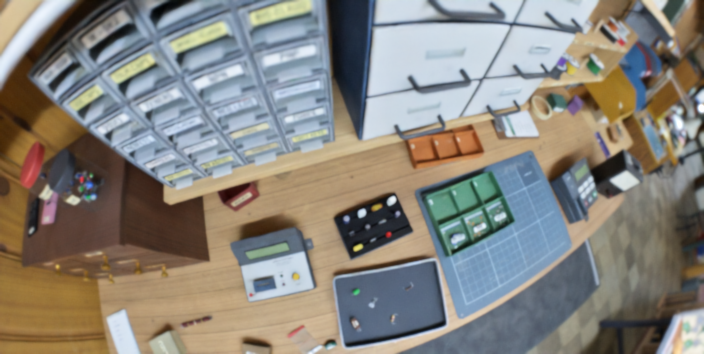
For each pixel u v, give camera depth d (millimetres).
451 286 475
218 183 369
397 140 410
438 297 465
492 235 492
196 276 490
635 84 599
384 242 509
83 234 239
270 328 449
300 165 392
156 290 468
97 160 292
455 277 483
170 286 475
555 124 654
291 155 387
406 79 279
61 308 285
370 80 266
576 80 485
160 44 156
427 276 485
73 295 349
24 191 261
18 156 230
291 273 467
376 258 510
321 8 186
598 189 516
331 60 422
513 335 1018
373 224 525
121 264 358
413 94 311
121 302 442
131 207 291
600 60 492
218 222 544
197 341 425
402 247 518
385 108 324
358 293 476
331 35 366
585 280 1084
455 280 480
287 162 382
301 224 543
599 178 503
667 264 912
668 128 759
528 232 513
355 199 564
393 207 539
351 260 509
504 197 529
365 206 541
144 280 476
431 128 405
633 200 1287
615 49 352
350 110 394
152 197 356
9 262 162
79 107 154
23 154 239
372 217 531
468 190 561
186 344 418
